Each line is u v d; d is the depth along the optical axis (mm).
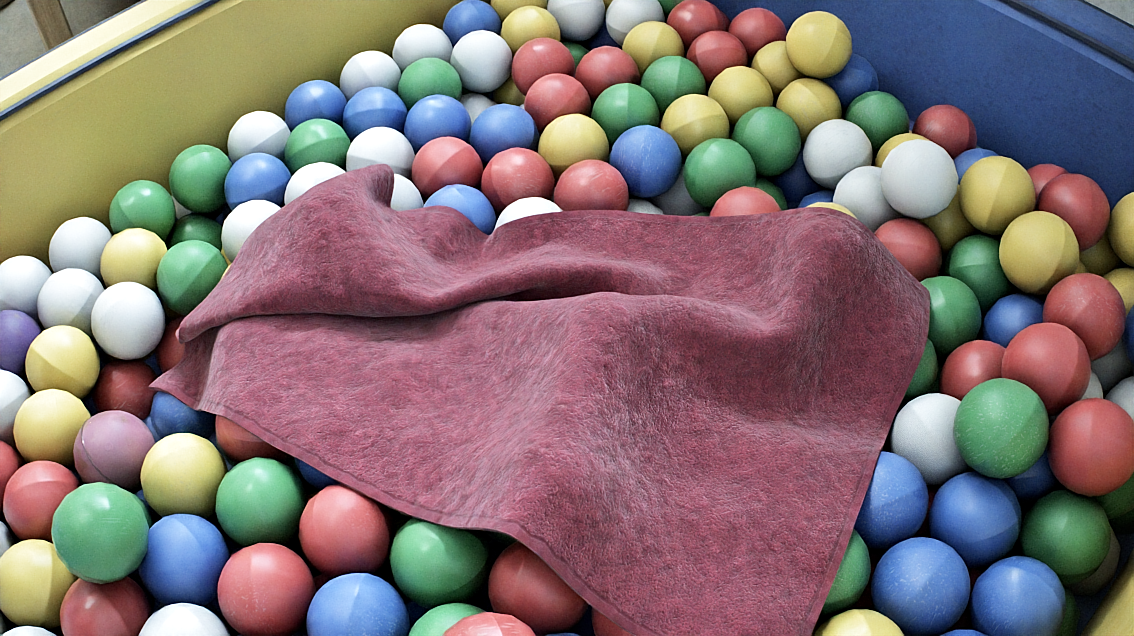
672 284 798
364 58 1041
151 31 920
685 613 602
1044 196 793
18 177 889
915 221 834
